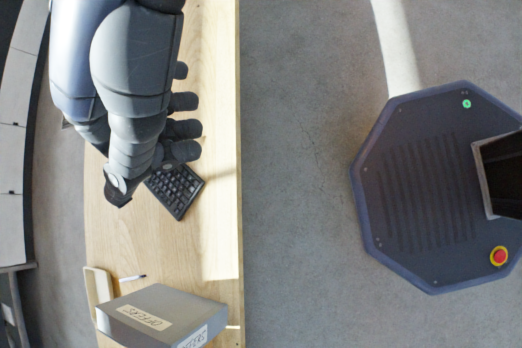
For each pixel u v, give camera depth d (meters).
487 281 0.459
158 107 0.089
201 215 0.721
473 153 0.494
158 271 0.772
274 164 0.952
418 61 0.769
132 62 0.071
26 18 1.532
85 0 0.056
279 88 0.963
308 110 0.915
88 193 0.936
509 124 0.460
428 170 0.539
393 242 0.560
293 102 0.938
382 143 0.586
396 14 0.800
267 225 0.946
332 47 0.891
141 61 0.072
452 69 0.720
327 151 0.880
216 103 0.726
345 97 0.866
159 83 0.082
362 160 0.604
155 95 0.084
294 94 0.938
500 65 0.647
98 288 0.889
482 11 0.667
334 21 0.892
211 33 0.753
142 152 0.103
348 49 0.868
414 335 0.708
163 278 0.763
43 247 1.601
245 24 1.040
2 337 0.176
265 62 0.992
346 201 0.844
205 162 0.726
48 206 1.577
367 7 0.843
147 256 0.793
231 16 0.730
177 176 0.745
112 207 0.871
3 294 1.479
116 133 0.093
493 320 0.600
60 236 1.494
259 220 0.960
